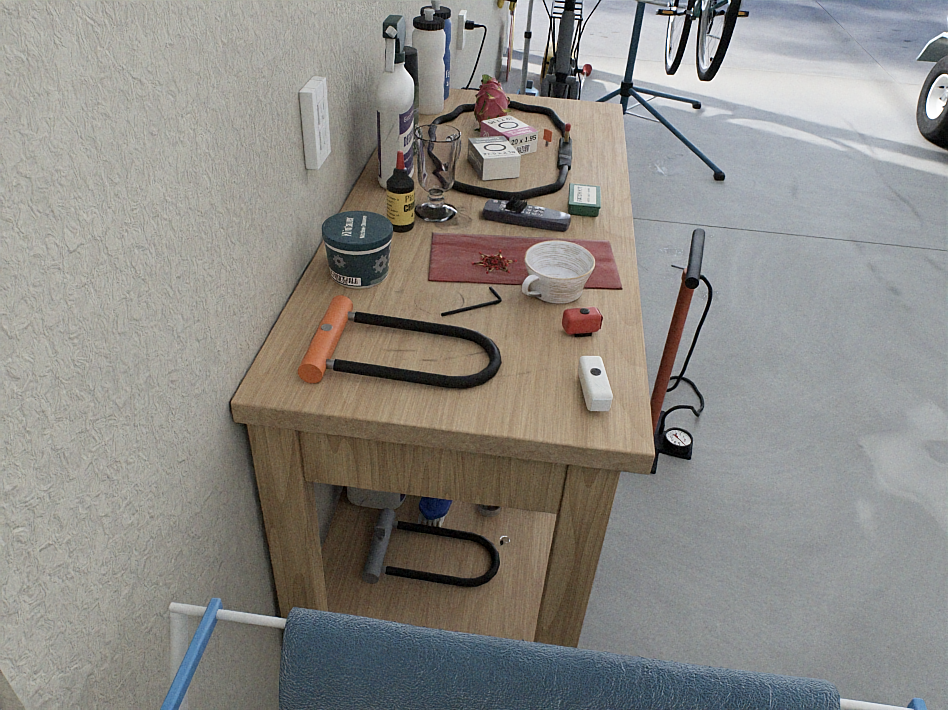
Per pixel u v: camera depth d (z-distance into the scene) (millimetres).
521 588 1414
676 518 1979
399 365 993
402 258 1208
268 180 976
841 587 1834
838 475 2133
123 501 702
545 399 954
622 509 1994
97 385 636
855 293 2910
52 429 581
